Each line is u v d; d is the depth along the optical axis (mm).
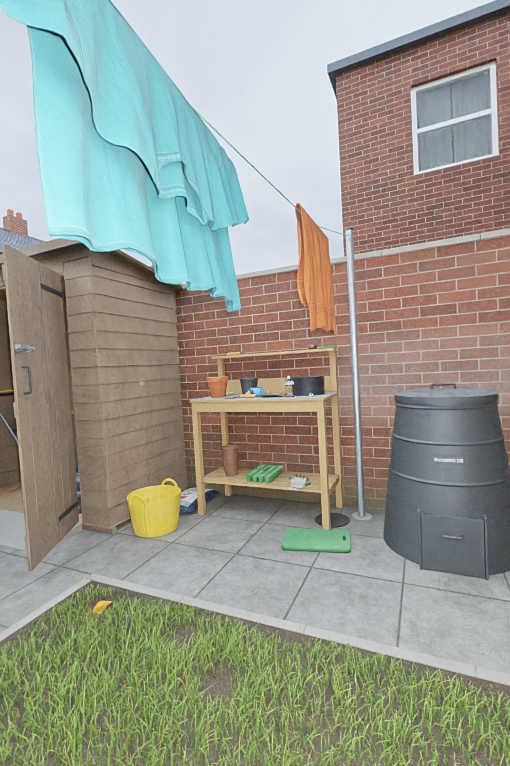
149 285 2963
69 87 440
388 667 1299
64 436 2440
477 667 1276
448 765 974
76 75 456
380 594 1717
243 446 3143
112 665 1375
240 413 3136
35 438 2079
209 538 2385
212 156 794
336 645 1398
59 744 1087
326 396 2413
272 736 1022
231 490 3188
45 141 405
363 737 1042
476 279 2382
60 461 2367
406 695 1170
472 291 2395
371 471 2724
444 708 1134
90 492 2569
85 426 2549
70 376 3848
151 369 2956
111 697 1207
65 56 447
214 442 3258
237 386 3063
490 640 1401
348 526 2448
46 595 1852
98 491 2538
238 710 1129
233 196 890
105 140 501
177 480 3217
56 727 1098
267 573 1944
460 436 1882
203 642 1418
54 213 399
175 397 3229
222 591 1808
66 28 397
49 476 2211
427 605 1621
